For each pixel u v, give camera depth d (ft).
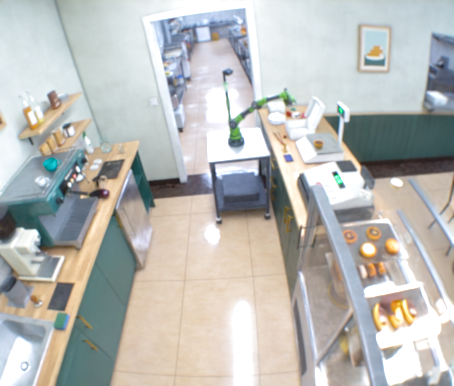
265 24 7.780
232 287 7.797
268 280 7.708
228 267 8.379
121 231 7.664
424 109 8.498
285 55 8.366
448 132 8.790
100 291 6.050
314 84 8.864
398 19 6.594
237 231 9.451
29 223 5.363
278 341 6.219
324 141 6.729
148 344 6.865
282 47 8.202
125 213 7.443
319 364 3.946
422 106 8.443
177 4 7.662
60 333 4.305
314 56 8.209
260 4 7.365
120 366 6.453
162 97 9.832
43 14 7.101
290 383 5.296
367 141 9.922
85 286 5.216
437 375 1.550
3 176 5.770
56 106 7.295
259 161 10.040
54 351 4.030
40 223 5.359
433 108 7.904
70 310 4.669
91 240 6.043
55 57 7.959
